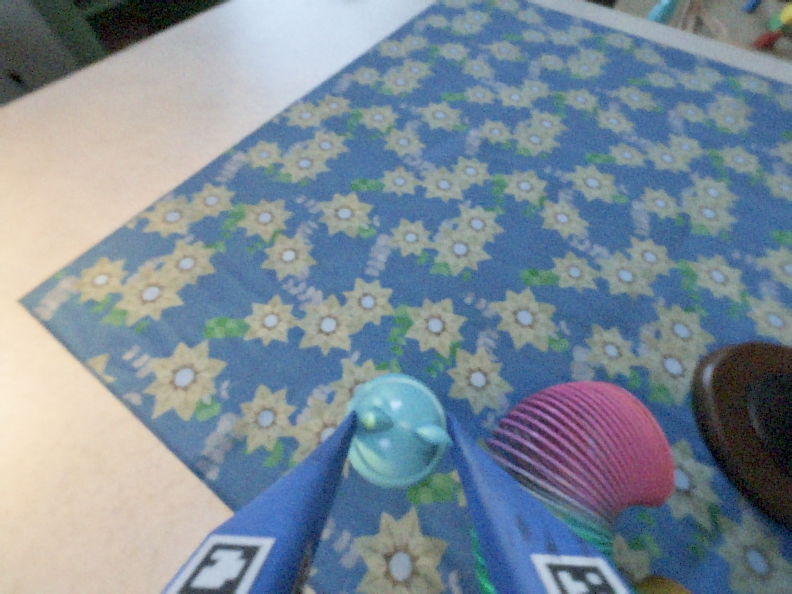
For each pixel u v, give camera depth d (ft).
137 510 0.651
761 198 1.135
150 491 0.667
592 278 0.951
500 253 0.982
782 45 3.297
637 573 0.628
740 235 1.050
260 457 0.700
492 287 0.924
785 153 1.259
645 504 0.547
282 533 0.230
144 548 0.623
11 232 0.961
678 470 0.716
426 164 1.159
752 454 0.690
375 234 1.000
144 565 0.611
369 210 1.046
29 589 0.590
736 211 1.101
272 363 0.798
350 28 1.617
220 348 0.812
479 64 1.491
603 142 1.252
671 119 1.339
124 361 0.788
